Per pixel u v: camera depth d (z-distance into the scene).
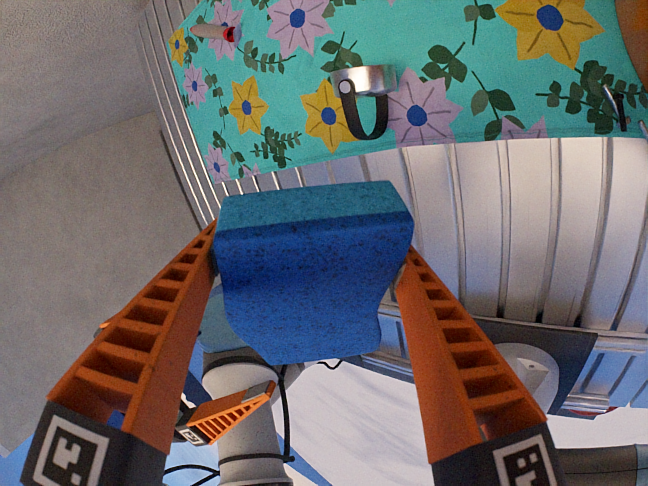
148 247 1.499
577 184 0.174
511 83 0.172
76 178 1.118
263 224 0.084
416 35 0.196
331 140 0.313
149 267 1.507
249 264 0.087
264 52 0.296
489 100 0.191
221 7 0.287
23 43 0.250
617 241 0.164
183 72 0.406
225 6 0.283
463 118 0.214
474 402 0.053
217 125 0.423
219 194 0.528
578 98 0.140
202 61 0.365
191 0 0.306
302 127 0.327
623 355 0.188
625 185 0.141
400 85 0.232
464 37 0.173
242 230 0.083
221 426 0.157
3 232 0.794
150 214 1.498
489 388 0.065
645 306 0.156
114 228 1.324
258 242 0.081
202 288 0.086
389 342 0.443
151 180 1.484
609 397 0.211
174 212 1.623
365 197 0.093
